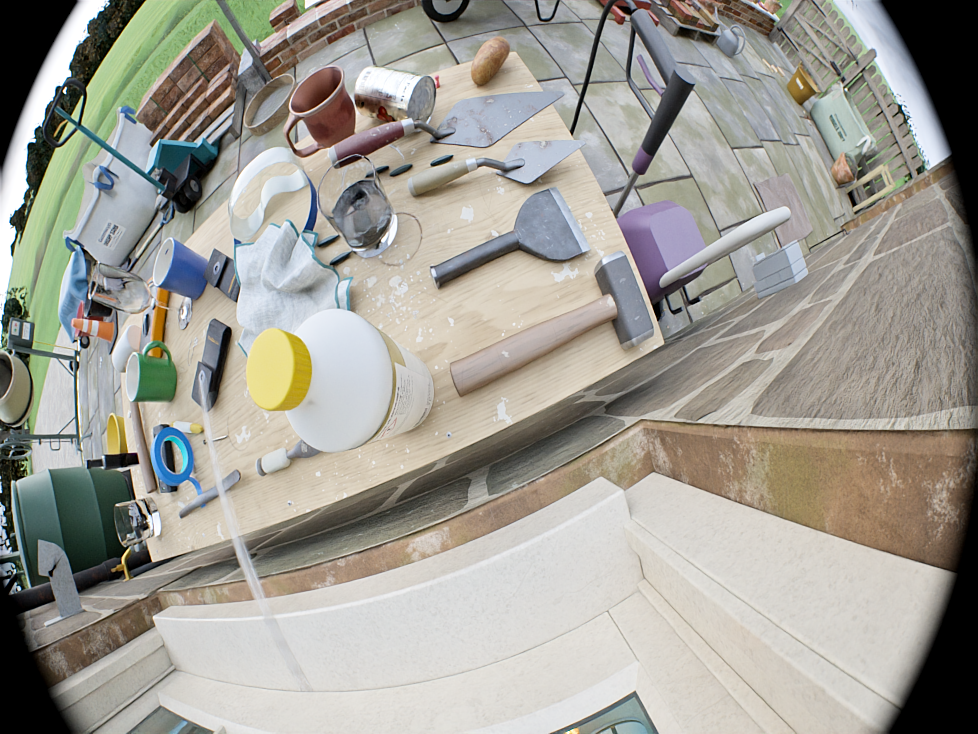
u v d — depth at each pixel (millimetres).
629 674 158
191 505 331
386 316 367
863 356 81
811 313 213
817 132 1260
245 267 339
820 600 55
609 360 358
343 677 234
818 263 443
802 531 94
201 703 166
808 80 1050
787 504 113
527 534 261
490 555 252
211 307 376
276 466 332
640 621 199
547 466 319
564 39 1260
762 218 306
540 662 213
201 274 360
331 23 1168
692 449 222
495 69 371
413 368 258
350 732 170
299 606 257
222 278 353
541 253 353
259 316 335
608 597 239
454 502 349
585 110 1203
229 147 1251
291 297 362
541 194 369
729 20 1388
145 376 286
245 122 1183
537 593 242
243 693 210
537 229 359
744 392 193
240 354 367
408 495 513
